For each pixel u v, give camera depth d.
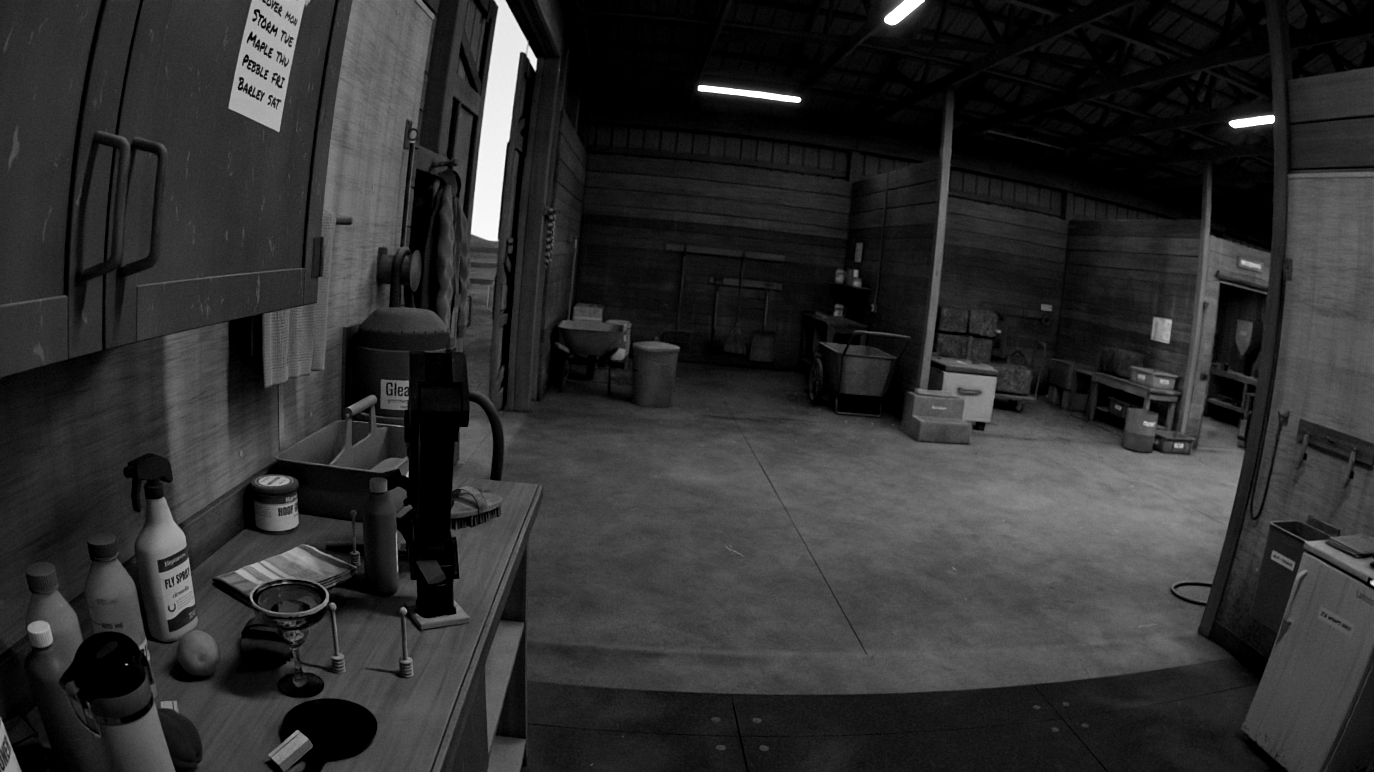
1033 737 2.390
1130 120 9.255
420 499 1.135
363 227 2.101
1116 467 6.852
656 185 10.668
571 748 2.241
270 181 0.871
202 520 1.230
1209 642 3.068
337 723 0.863
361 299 2.162
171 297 0.660
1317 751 1.731
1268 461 2.870
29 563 0.719
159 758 0.513
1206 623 3.146
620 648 2.958
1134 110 6.986
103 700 0.467
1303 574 2.018
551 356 8.320
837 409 8.603
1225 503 5.707
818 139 10.696
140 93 0.532
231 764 0.721
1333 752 1.687
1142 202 11.172
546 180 6.655
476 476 4.960
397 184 2.368
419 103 2.460
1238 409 10.260
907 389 8.193
